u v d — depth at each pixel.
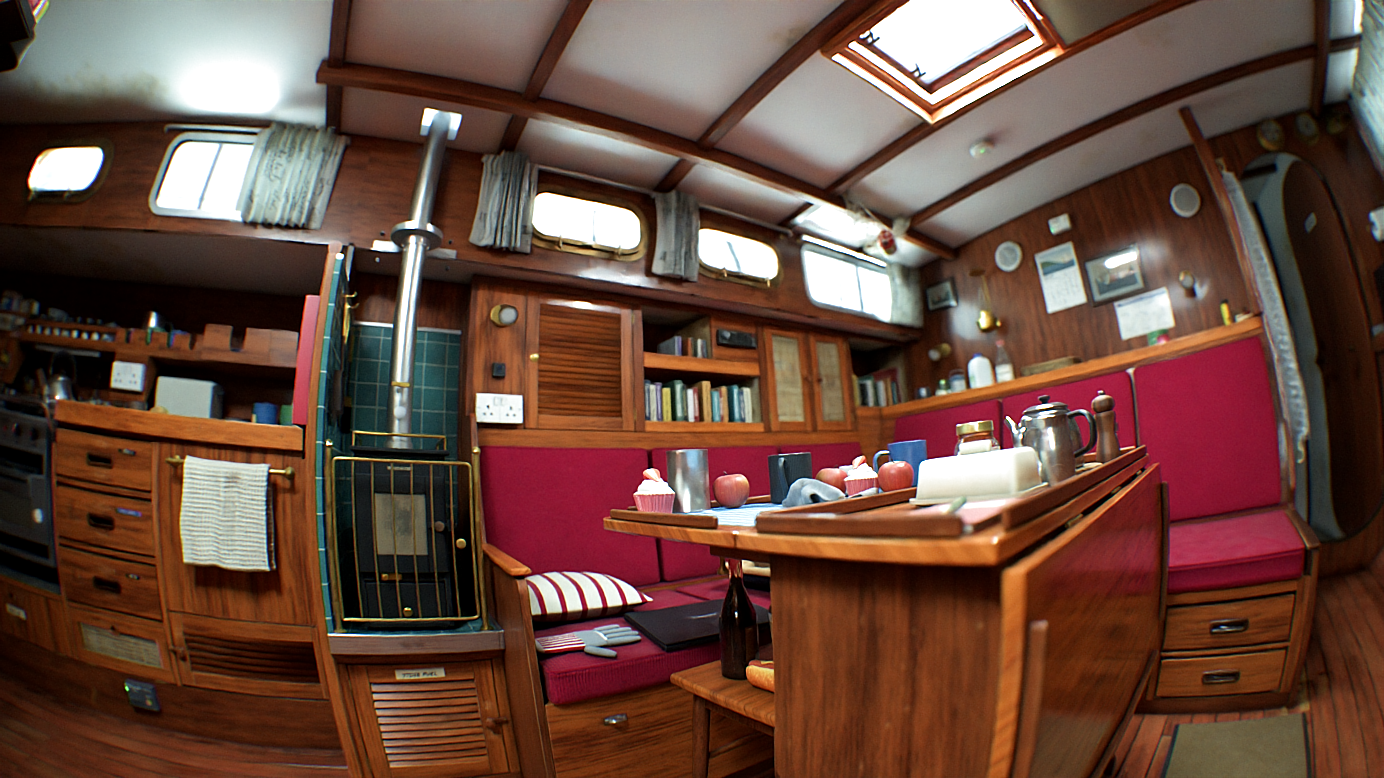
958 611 0.350
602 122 1.457
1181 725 0.605
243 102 0.990
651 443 1.809
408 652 0.850
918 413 2.361
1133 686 0.512
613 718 0.854
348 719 0.748
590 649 0.899
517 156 1.508
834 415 2.364
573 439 1.655
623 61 1.276
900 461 0.861
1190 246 1.457
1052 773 0.291
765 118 1.569
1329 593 0.631
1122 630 0.448
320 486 0.846
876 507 0.665
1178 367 1.276
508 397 1.536
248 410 1.374
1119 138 1.504
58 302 0.832
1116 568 0.434
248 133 1.073
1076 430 0.688
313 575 0.805
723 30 1.196
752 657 0.817
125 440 0.729
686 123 1.565
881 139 1.688
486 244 1.456
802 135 1.663
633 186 1.788
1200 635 0.689
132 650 0.598
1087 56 1.123
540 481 1.487
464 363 1.564
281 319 1.506
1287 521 0.674
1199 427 1.144
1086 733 0.351
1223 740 0.454
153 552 0.719
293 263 1.304
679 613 1.133
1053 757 0.292
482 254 1.485
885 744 0.376
